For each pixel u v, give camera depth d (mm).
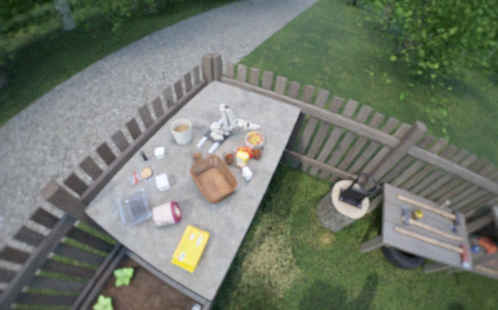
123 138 1136
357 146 1739
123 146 1157
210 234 911
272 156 1267
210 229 928
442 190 1601
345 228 1965
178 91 1507
